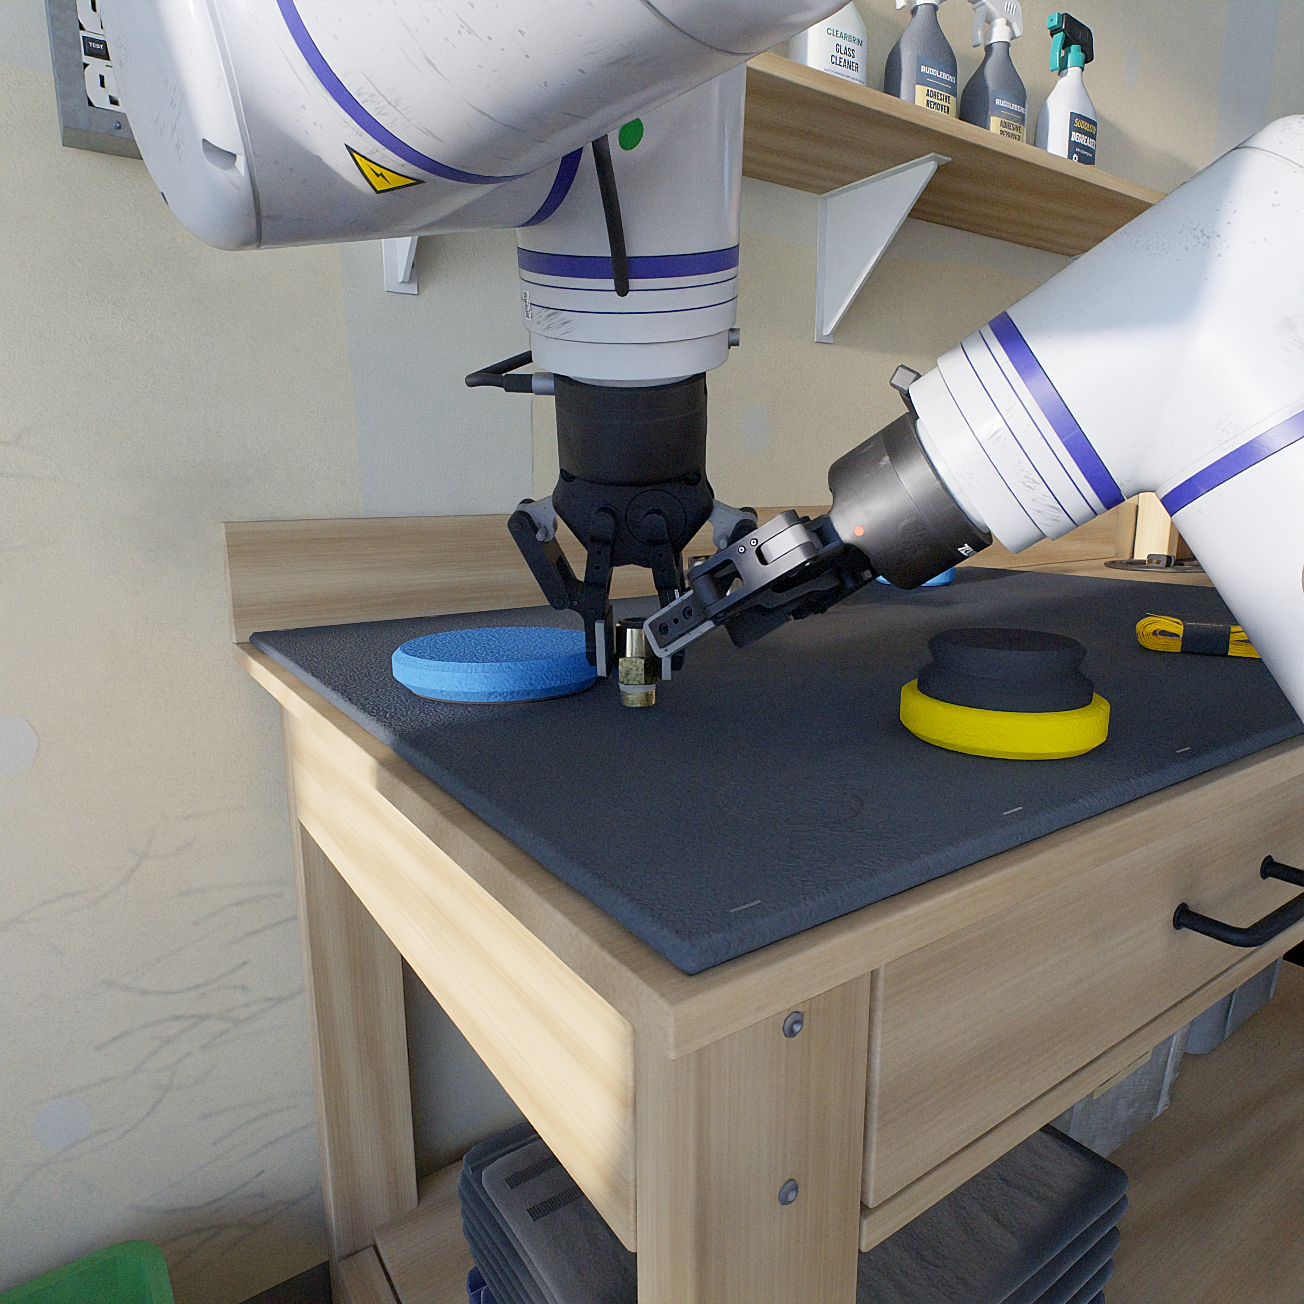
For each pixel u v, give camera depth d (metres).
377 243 0.827
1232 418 0.319
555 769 0.405
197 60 0.233
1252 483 0.319
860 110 0.865
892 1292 0.593
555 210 0.336
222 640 0.805
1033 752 0.406
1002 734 0.407
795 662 0.641
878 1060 0.350
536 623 0.826
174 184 0.278
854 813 0.349
